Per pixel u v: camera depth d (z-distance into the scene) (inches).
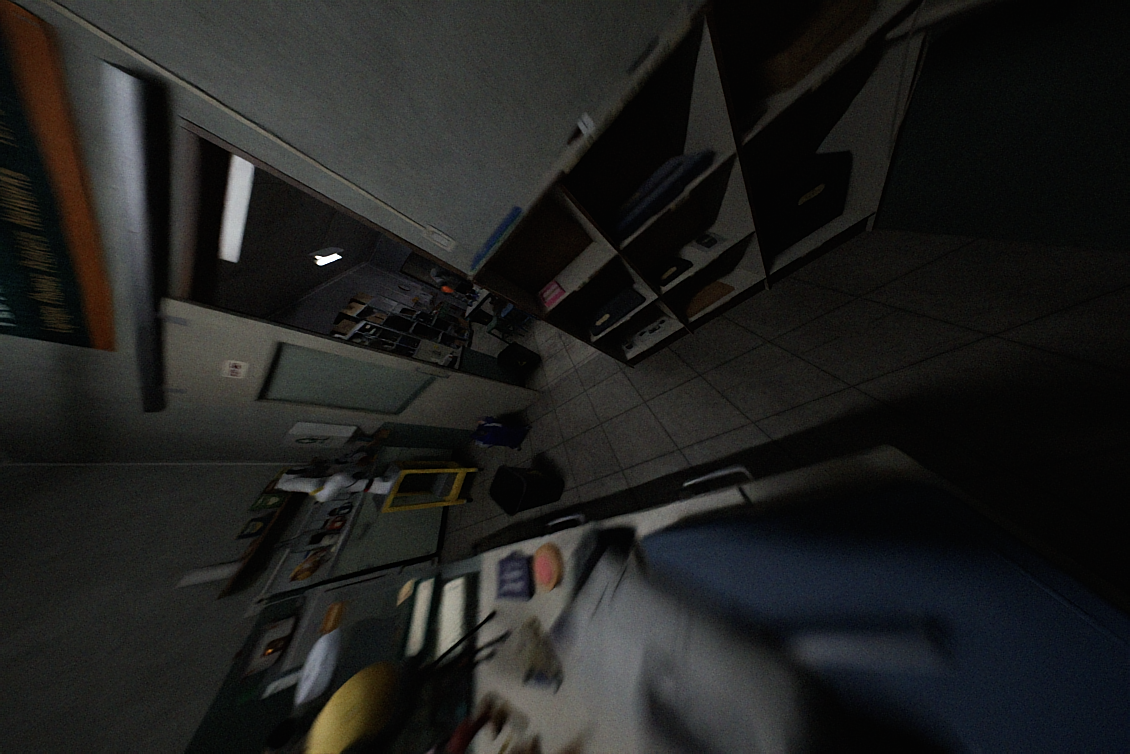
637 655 3.67
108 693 46.73
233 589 62.64
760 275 47.93
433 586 24.00
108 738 44.33
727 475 39.69
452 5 22.43
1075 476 22.13
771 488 11.44
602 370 73.38
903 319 34.77
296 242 106.28
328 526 73.91
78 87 21.70
